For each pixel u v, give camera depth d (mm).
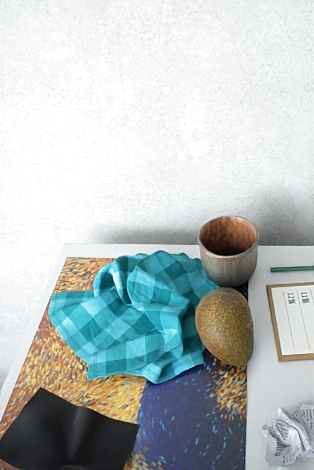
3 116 705
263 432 489
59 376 580
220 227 684
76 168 755
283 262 703
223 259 614
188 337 606
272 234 804
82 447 499
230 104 654
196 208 784
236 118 667
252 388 548
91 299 644
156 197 777
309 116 653
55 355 605
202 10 574
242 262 622
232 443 498
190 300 658
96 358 583
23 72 653
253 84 631
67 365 591
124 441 506
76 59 633
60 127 707
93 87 658
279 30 581
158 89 650
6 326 1082
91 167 751
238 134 684
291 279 676
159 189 766
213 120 673
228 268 625
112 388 561
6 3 591
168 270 682
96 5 583
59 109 687
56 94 671
